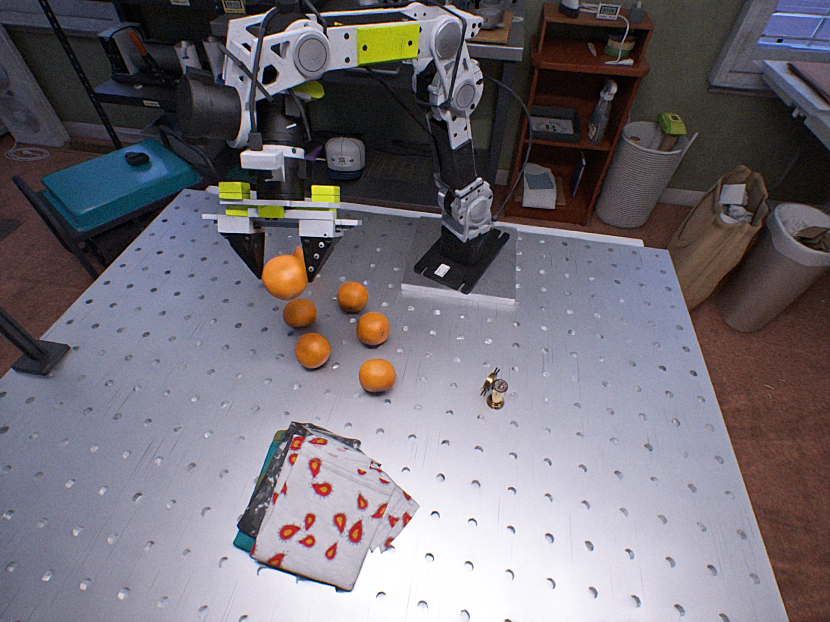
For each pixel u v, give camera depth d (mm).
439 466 639
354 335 800
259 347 777
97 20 2099
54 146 2591
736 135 2035
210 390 716
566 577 548
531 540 575
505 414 698
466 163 705
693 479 634
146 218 1796
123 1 1615
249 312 832
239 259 931
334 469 608
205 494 606
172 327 803
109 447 648
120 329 802
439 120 631
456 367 757
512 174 2067
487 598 531
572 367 762
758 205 1623
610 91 1731
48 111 2483
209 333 796
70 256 1953
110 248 1650
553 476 633
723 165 2146
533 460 648
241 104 464
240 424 677
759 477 1345
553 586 551
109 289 864
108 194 1600
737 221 1551
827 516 1272
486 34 1405
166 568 545
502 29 1443
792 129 1975
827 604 1126
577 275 920
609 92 1738
